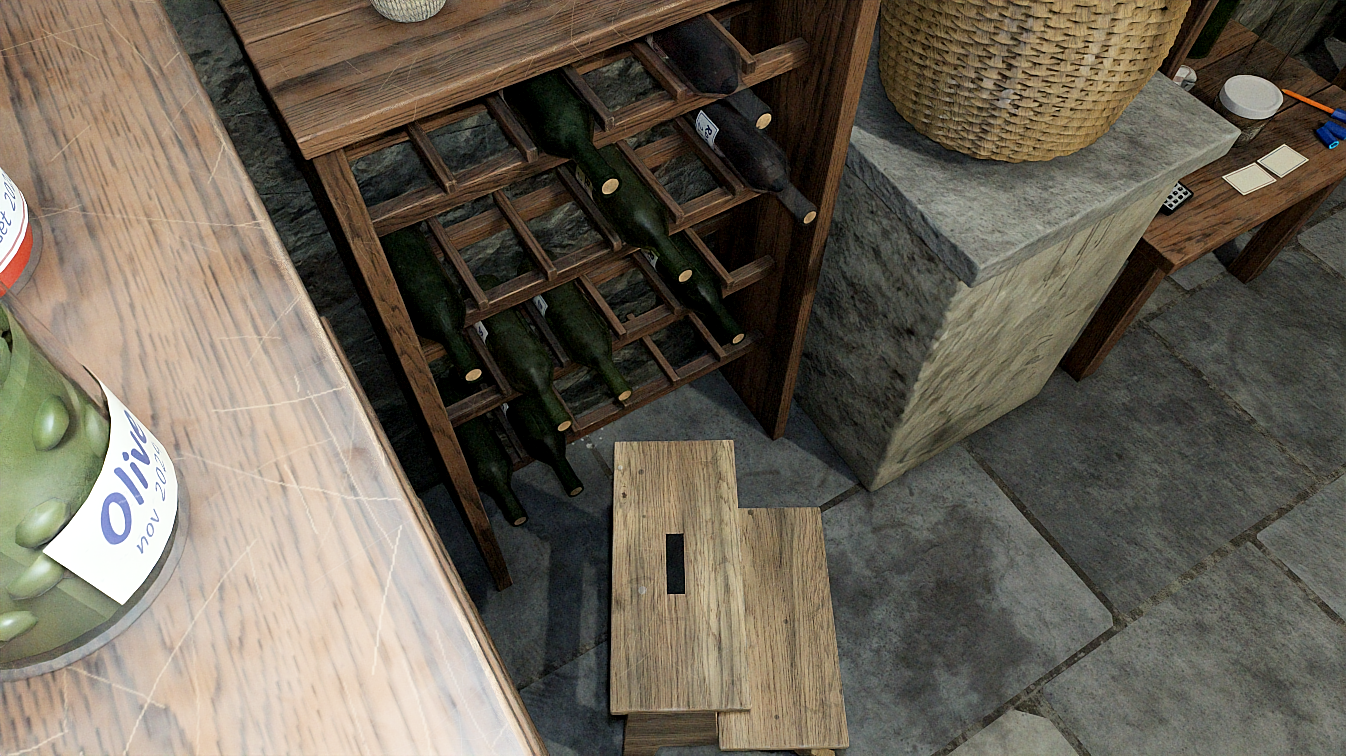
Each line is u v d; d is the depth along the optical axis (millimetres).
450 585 301
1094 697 1684
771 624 1499
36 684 281
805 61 1224
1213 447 1974
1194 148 1363
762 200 1521
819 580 1541
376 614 293
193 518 311
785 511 1610
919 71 1244
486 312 1253
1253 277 2217
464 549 1828
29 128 414
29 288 364
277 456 324
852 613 1764
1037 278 1472
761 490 1906
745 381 1956
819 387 1884
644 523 1325
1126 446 1974
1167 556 1836
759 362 1841
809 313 1608
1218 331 2145
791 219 1463
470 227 1318
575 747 1625
